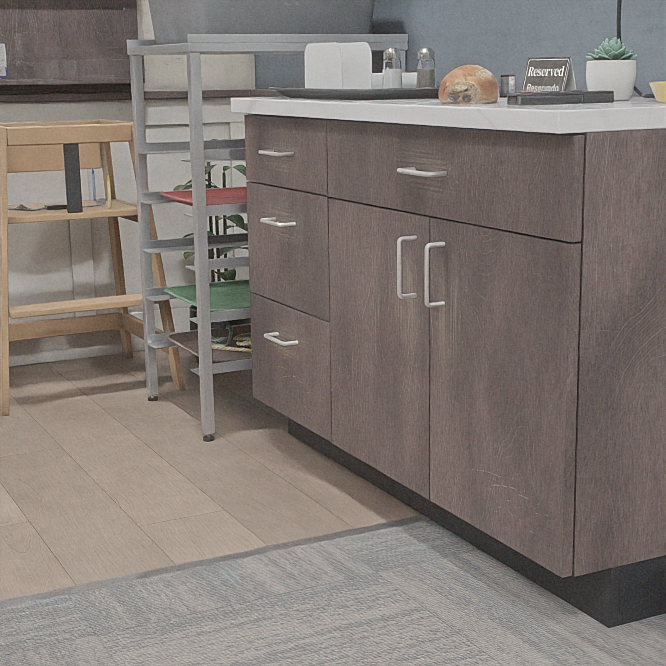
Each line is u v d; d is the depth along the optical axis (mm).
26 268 3657
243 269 3966
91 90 3650
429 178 2075
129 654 1858
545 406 1848
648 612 1952
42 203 3483
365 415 2387
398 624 1942
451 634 1905
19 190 3605
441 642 1879
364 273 2325
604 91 1957
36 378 3536
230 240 3283
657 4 2225
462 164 1979
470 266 1991
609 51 2041
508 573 2130
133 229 3783
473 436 2040
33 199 3628
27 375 3573
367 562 2185
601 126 1731
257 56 3839
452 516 2311
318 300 2520
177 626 1947
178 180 3819
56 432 3004
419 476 2221
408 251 2166
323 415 2560
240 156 2838
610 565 1897
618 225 1780
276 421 3066
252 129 2728
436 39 2899
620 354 1827
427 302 2060
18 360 3686
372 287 2302
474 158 1946
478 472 2039
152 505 2489
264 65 3799
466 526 2269
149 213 3171
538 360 1851
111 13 3619
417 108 2027
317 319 2535
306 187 2512
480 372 1999
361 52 2594
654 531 1925
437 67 2908
